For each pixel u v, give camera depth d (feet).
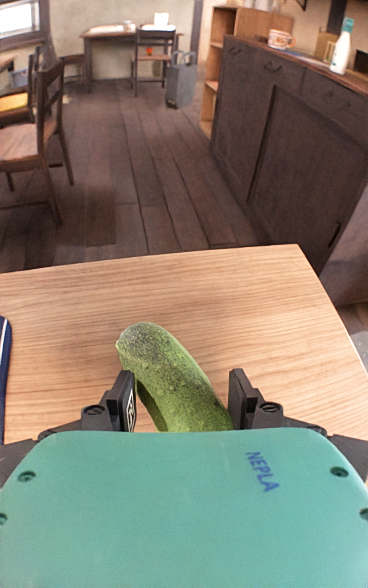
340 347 0.725
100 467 0.233
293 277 0.869
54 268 0.832
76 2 7.823
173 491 0.199
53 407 0.590
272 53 3.092
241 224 4.793
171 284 0.822
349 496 0.175
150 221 4.682
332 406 0.623
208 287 0.823
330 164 2.765
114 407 0.420
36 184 5.271
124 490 0.201
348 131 2.294
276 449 0.256
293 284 0.852
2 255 4.068
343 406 0.623
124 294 0.791
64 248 4.214
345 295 3.685
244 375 0.498
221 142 5.516
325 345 0.728
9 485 0.200
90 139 6.589
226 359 0.692
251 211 4.716
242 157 4.736
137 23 9.140
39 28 8.414
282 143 3.578
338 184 2.714
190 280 0.835
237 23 4.143
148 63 10.697
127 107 8.228
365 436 0.573
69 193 5.087
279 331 0.748
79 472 0.224
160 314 0.759
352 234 2.735
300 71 2.689
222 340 0.724
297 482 0.201
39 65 5.808
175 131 7.066
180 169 5.784
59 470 0.225
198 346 0.710
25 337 0.688
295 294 0.828
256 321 0.764
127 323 0.737
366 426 0.589
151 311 0.763
